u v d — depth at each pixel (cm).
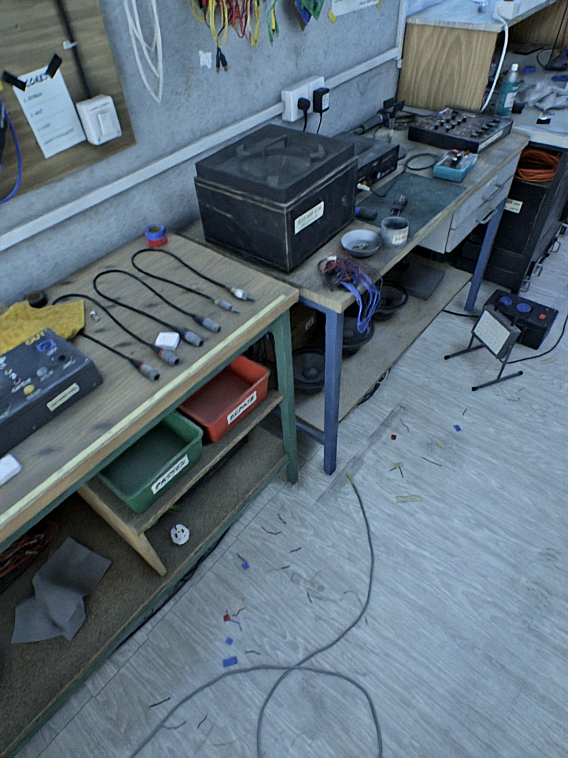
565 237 267.2
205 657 135.4
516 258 227.1
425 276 211.0
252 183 111.1
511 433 180.5
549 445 175.9
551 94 186.5
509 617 137.6
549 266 249.9
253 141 126.5
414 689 127.2
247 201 114.7
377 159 147.2
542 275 245.1
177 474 115.4
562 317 222.6
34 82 93.9
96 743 123.5
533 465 170.7
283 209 109.0
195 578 150.8
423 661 131.4
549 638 133.3
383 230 126.4
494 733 119.8
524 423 183.3
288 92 146.8
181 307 108.0
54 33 92.9
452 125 167.3
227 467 154.6
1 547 78.1
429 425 185.4
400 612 140.3
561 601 139.6
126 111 111.1
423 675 129.2
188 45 117.7
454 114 173.0
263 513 164.5
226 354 99.2
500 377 195.7
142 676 133.2
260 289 110.8
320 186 116.2
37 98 95.5
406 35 183.4
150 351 98.6
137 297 111.6
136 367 94.0
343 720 123.5
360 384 175.4
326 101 155.0
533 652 131.3
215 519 142.4
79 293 114.1
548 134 172.2
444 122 172.4
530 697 124.4
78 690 131.8
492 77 217.3
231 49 127.8
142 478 118.3
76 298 112.8
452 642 134.2
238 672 132.0
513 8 165.0
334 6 149.8
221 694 129.1
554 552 149.4
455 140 163.1
